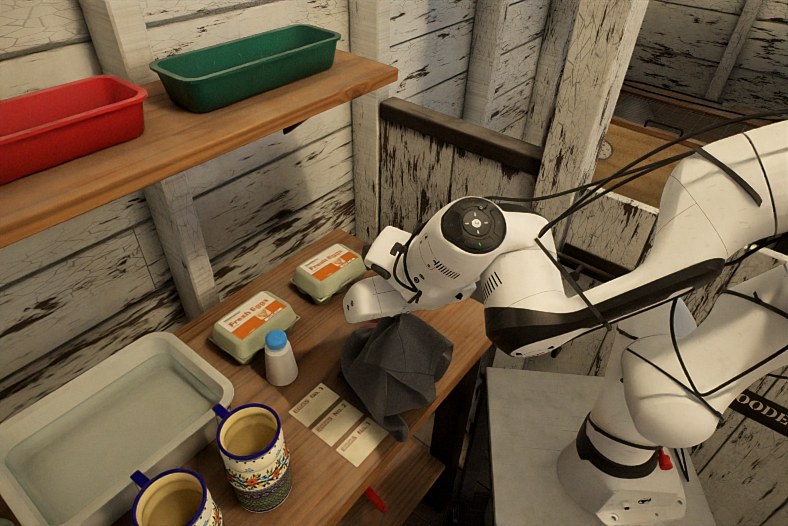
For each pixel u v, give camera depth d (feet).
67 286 3.146
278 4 3.495
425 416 3.141
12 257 2.827
